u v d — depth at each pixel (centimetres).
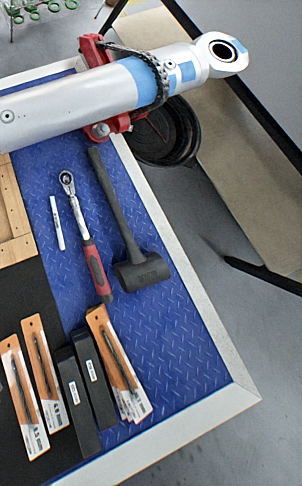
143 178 67.9
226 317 121.3
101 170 66.2
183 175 150.8
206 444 103.3
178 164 90.7
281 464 100.9
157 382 50.5
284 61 78.6
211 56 63.3
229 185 127.1
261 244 115.6
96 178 68.1
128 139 105.2
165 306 55.9
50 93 53.6
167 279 54.0
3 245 58.8
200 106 146.6
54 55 190.0
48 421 47.9
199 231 137.6
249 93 92.5
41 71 83.1
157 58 57.7
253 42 85.6
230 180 128.2
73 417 45.8
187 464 100.9
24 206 64.7
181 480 99.1
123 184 67.4
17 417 48.2
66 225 63.1
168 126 107.5
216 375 51.0
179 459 101.5
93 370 48.7
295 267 111.7
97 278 55.4
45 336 53.4
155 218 63.5
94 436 44.8
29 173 68.8
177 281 57.9
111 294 54.2
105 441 47.1
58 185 67.3
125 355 50.8
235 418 106.5
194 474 99.8
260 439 103.8
